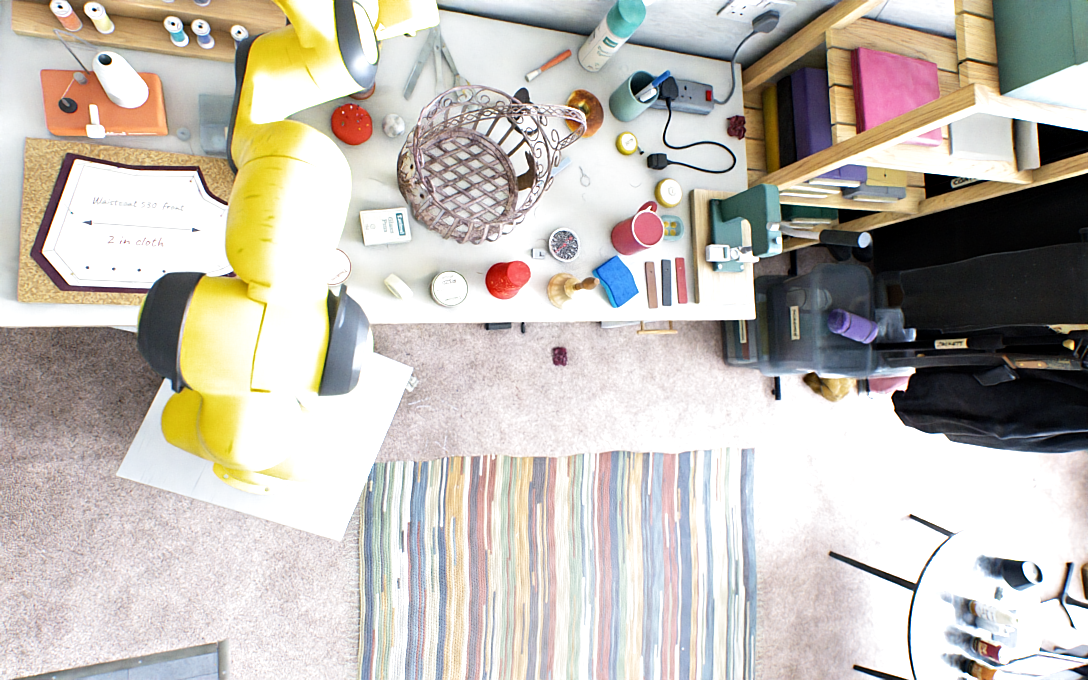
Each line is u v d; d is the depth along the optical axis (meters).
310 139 0.589
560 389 2.055
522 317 1.227
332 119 1.089
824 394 2.415
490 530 1.934
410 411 1.866
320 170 0.578
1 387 1.503
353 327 0.594
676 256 1.372
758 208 1.257
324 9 0.690
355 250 1.115
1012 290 1.535
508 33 1.253
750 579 2.292
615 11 1.140
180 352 0.539
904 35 1.330
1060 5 0.926
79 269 0.946
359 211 1.122
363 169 1.129
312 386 0.594
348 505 1.214
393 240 1.114
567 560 2.024
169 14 0.988
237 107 0.688
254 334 0.550
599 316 1.292
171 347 0.532
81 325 0.956
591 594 2.049
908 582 2.164
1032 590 2.285
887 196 1.634
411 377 1.867
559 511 2.024
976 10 1.003
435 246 1.170
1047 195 1.761
